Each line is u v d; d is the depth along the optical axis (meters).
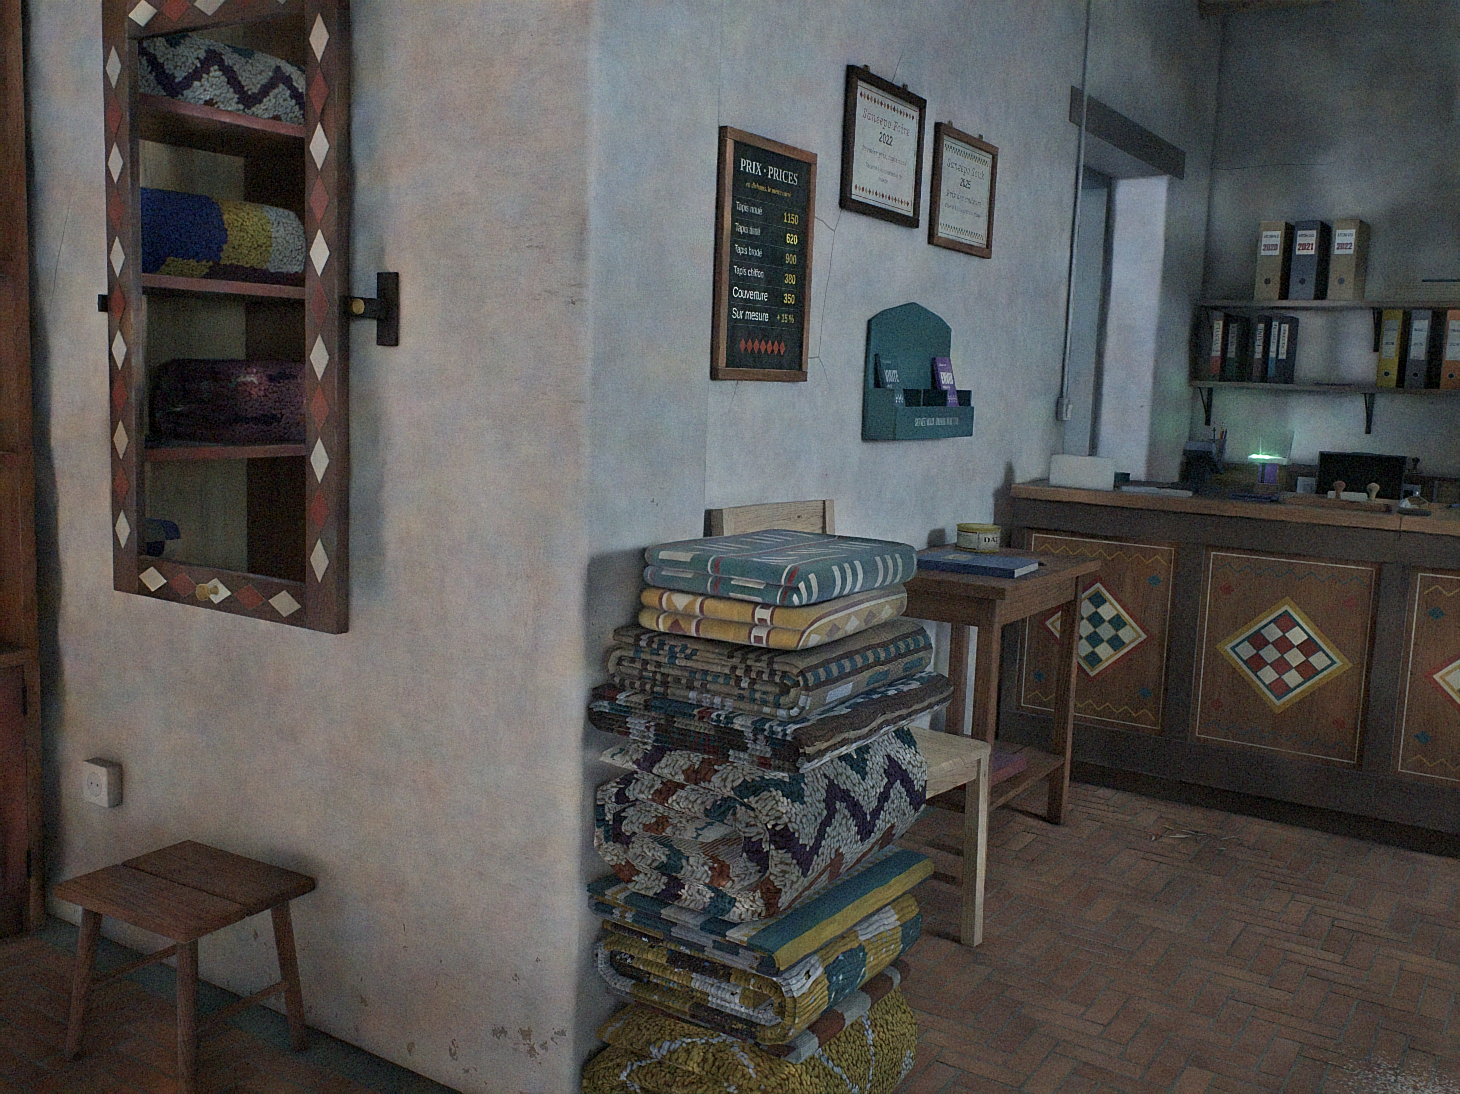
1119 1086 2.413
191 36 2.326
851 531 3.469
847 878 2.139
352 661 2.366
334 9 2.115
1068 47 4.419
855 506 3.474
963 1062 2.474
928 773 2.733
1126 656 4.085
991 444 4.208
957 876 3.396
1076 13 4.449
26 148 2.768
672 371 2.214
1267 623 3.856
